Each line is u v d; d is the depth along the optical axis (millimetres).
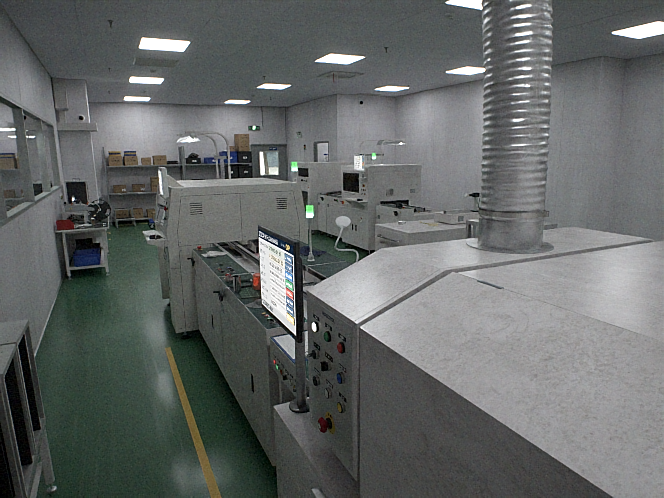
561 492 551
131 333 4675
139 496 2416
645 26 5234
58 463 2677
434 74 8545
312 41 5937
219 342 3544
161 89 9991
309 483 1346
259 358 2500
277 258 1435
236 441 2890
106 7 4406
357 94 11377
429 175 10986
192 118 13099
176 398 3411
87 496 2413
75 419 3136
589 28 5346
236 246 4503
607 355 678
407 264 1224
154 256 8264
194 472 2604
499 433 638
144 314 5236
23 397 1997
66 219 6963
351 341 1071
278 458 1623
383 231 4931
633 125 7158
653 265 1117
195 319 4491
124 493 2438
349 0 4348
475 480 694
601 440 555
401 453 885
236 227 4502
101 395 3456
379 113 11782
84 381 3674
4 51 4288
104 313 5279
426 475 814
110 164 11934
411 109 11350
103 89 9796
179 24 5055
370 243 8035
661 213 6920
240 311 2791
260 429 2652
